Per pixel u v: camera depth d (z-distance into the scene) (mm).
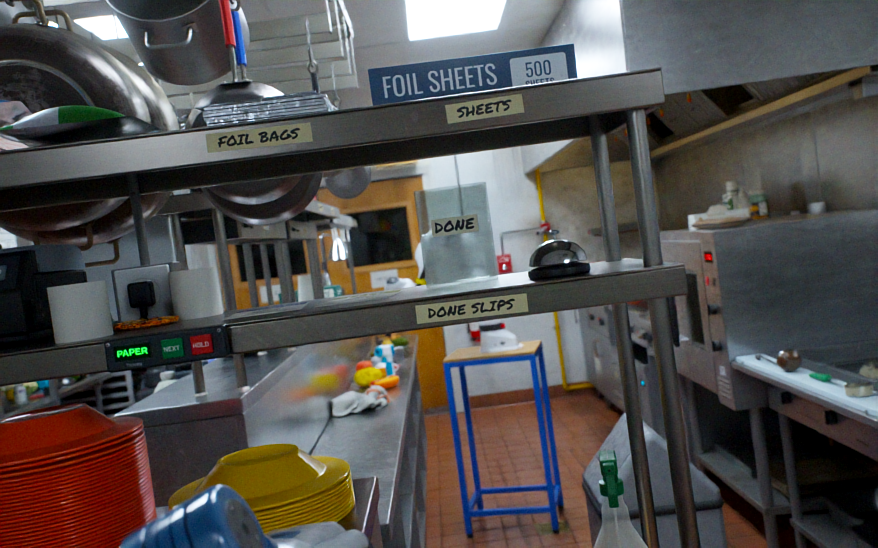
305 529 765
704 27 3401
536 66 1217
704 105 5245
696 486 2597
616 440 2818
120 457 1193
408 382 3772
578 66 4332
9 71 1545
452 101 1075
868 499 3455
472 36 5120
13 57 1541
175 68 1967
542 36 5378
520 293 1086
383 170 7226
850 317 3510
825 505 3555
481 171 7249
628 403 1357
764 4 3401
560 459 5476
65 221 1637
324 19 2423
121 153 1072
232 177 1361
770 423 4506
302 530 762
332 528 778
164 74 1997
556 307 1088
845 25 3409
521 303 1086
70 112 1092
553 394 7322
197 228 2042
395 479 2257
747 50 3407
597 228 6947
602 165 1338
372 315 1085
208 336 1058
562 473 5172
